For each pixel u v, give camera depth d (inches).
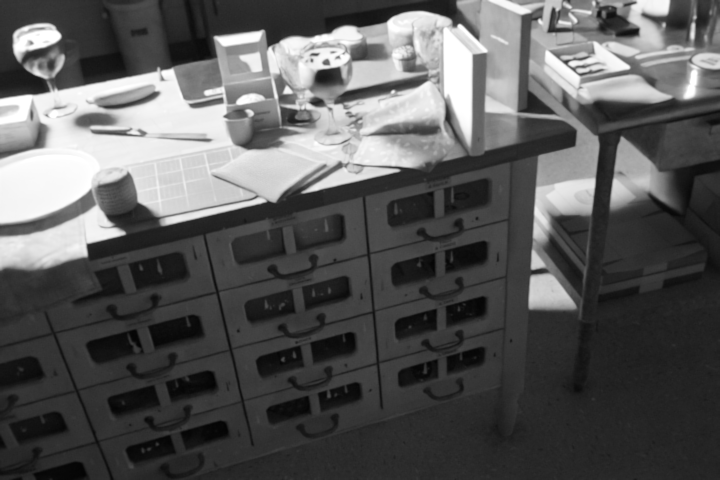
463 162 62.28
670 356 93.33
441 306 71.48
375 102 70.45
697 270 86.48
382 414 77.51
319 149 64.44
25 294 55.17
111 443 68.66
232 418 71.34
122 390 65.83
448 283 70.20
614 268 84.50
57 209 58.59
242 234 61.00
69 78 161.00
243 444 73.57
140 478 72.00
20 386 62.71
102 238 56.66
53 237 57.13
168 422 69.37
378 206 63.38
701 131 70.63
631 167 126.55
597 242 77.43
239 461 74.94
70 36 166.50
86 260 54.91
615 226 90.41
